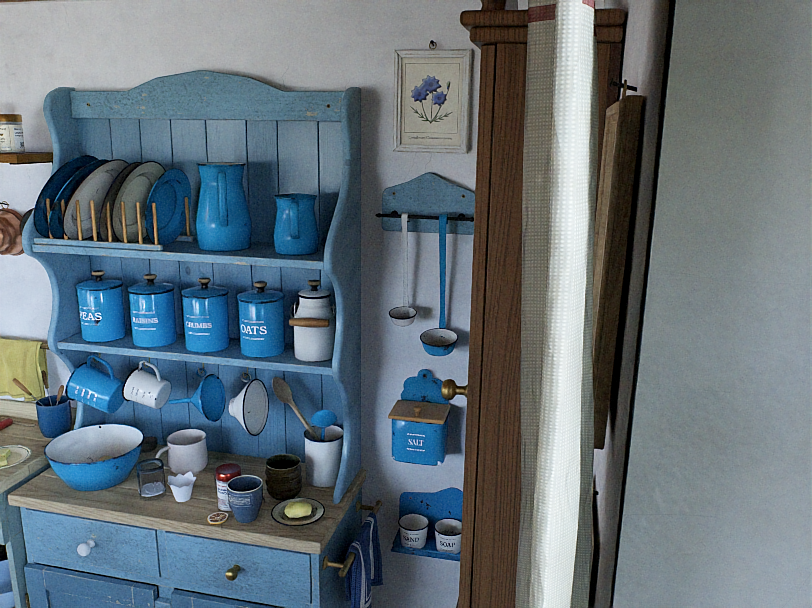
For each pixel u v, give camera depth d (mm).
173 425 1867
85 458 1760
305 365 1570
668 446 437
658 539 454
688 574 455
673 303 416
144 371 1703
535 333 352
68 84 1729
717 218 399
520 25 746
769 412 419
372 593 1891
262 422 1696
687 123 391
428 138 1554
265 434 1810
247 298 1584
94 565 1631
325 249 1438
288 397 1689
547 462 318
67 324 1738
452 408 1709
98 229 1701
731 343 414
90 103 1678
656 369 428
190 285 1754
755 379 416
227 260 1498
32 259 1876
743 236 398
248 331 1599
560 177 284
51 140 1776
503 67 774
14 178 1827
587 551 428
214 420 1665
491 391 868
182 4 1615
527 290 350
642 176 463
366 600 1620
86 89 1720
